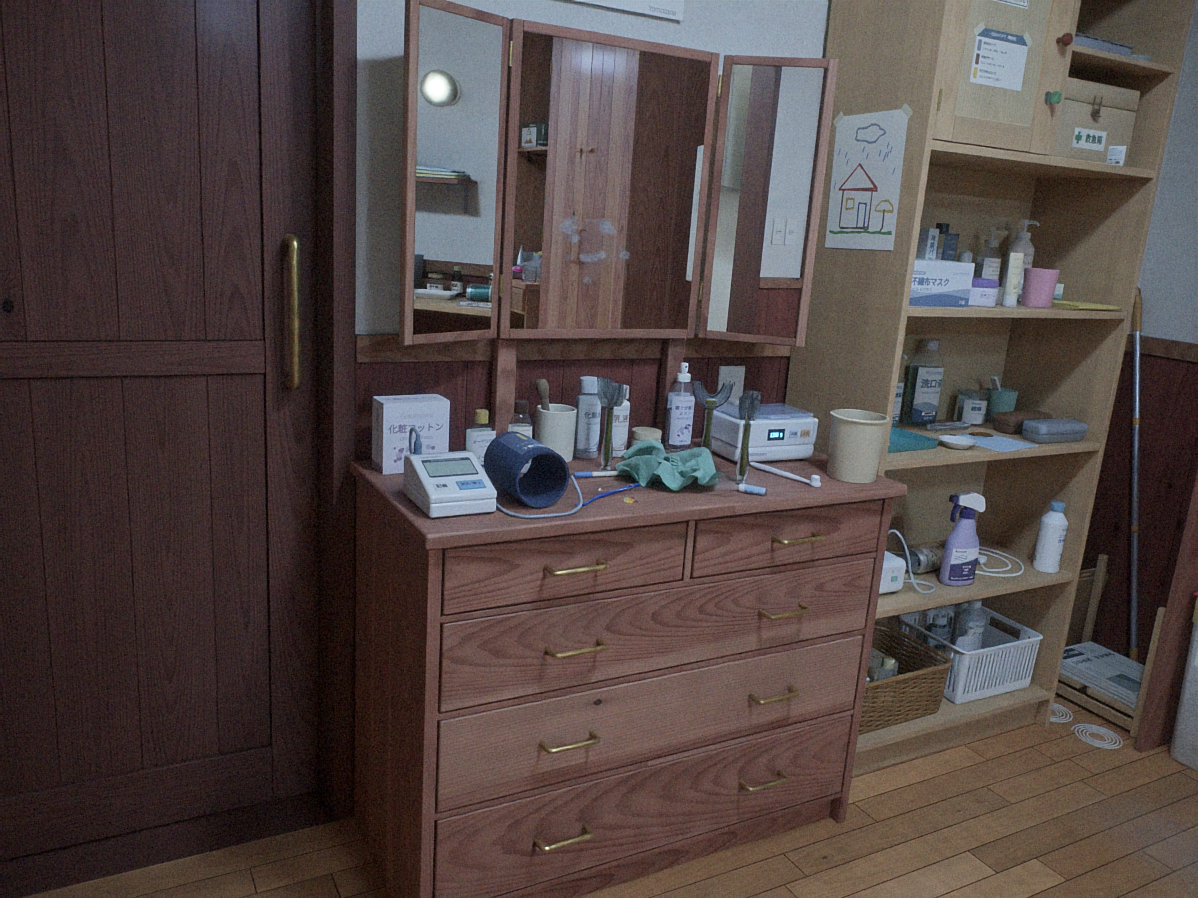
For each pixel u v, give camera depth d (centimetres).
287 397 179.2
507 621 152.0
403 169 155.5
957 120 184.8
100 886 171.7
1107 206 227.5
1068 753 239.2
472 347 182.3
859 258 199.0
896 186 188.9
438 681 148.8
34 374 158.6
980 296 205.9
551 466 161.1
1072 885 190.1
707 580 170.3
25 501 163.4
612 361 199.1
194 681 184.9
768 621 179.7
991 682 251.6
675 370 202.4
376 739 175.5
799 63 184.3
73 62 151.4
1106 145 215.0
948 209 231.7
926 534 257.0
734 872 187.0
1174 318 271.3
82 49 151.6
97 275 160.2
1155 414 277.0
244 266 170.9
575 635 159.1
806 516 177.8
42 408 161.2
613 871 179.9
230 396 175.2
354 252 168.0
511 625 152.6
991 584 229.6
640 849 178.3
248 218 169.3
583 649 156.7
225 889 173.1
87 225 157.8
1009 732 247.4
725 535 169.5
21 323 156.7
